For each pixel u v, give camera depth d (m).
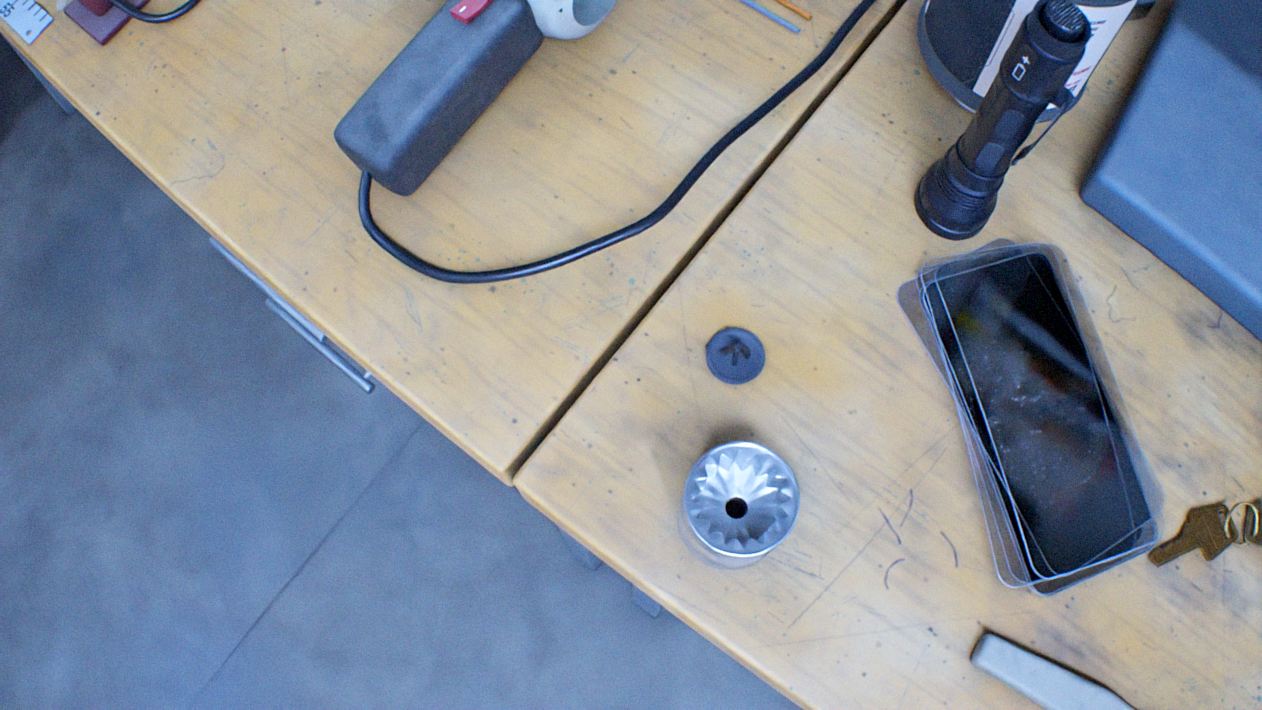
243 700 1.166
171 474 1.278
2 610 1.196
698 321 0.392
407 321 0.393
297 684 1.176
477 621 1.210
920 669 0.341
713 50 0.441
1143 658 0.338
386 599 1.220
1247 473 0.365
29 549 1.232
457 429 0.376
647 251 0.403
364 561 1.238
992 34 0.352
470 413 0.379
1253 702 0.328
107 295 1.381
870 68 0.438
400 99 0.382
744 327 0.391
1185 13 0.424
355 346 0.389
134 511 1.258
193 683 1.172
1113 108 0.432
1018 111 0.317
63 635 1.187
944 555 0.357
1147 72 0.410
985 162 0.354
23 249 1.415
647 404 0.380
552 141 0.423
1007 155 0.345
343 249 0.405
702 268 0.400
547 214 0.410
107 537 1.243
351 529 1.253
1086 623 0.345
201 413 1.311
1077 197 0.413
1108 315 0.392
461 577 1.231
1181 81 0.407
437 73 0.383
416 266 0.396
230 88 0.438
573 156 0.420
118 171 1.464
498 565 1.237
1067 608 0.347
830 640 0.346
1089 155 0.422
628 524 0.363
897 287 0.397
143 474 1.278
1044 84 0.297
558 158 0.420
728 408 0.379
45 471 1.277
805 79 0.427
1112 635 0.343
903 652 0.344
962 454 0.371
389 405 1.316
